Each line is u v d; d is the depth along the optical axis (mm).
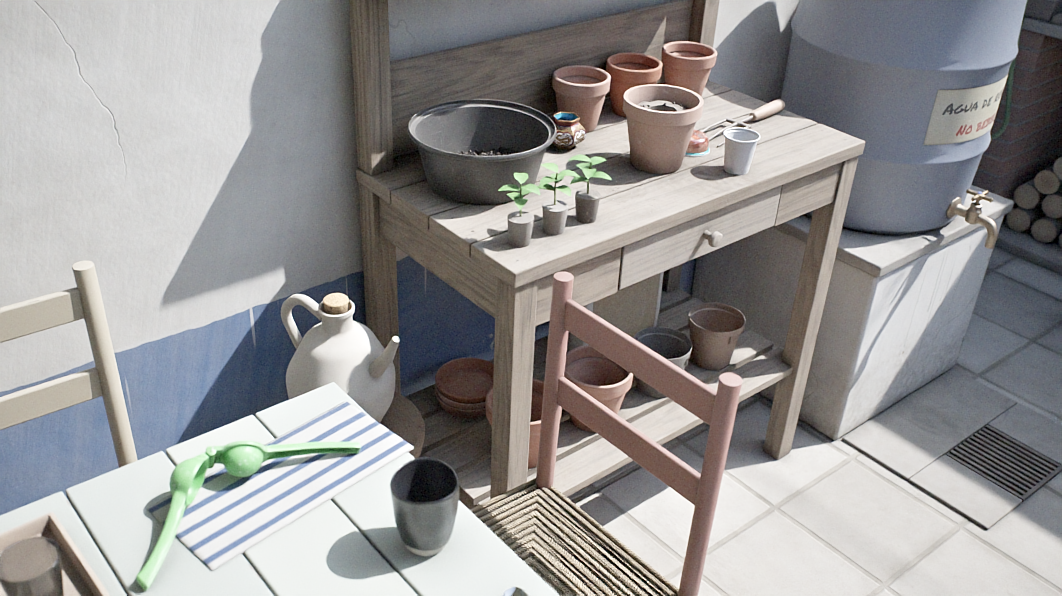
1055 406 2811
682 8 2306
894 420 2714
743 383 2370
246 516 1302
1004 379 2910
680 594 1595
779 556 2295
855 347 2490
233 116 1755
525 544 1704
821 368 2595
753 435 2653
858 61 2279
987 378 2911
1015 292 3325
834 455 2599
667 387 1490
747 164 1968
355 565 1242
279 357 2050
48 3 1491
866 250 2413
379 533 1289
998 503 2458
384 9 1773
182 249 1805
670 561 2269
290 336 1859
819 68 2367
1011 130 3387
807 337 2379
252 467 1335
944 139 2333
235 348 1972
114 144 1644
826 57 2340
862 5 2238
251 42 1716
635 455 1596
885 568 2278
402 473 1249
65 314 1592
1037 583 2260
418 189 1872
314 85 1828
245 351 1990
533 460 2076
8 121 1527
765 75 2668
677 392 1476
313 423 1464
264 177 1846
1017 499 2472
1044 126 3521
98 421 1850
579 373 2234
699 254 1952
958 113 2305
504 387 1775
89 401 1821
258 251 1907
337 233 2006
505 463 1856
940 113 2294
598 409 1632
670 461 1533
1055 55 3326
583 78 2151
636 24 2235
